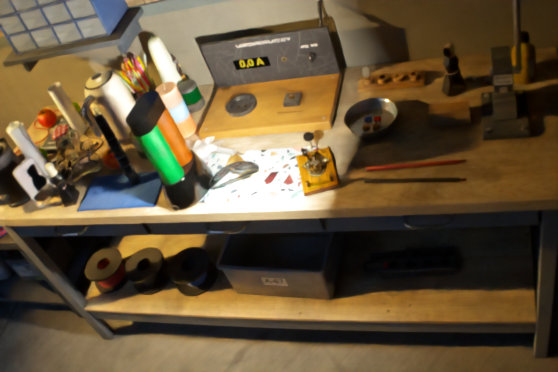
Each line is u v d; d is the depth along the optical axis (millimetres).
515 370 1953
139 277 2317
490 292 1920
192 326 2500
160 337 2508
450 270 1993
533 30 1682
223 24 1912
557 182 1360
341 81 1875
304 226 1689
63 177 1807
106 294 2431
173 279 2258
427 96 1711
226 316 2180
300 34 1787
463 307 1914
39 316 2803
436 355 2086
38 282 2794
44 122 2202
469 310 1899
